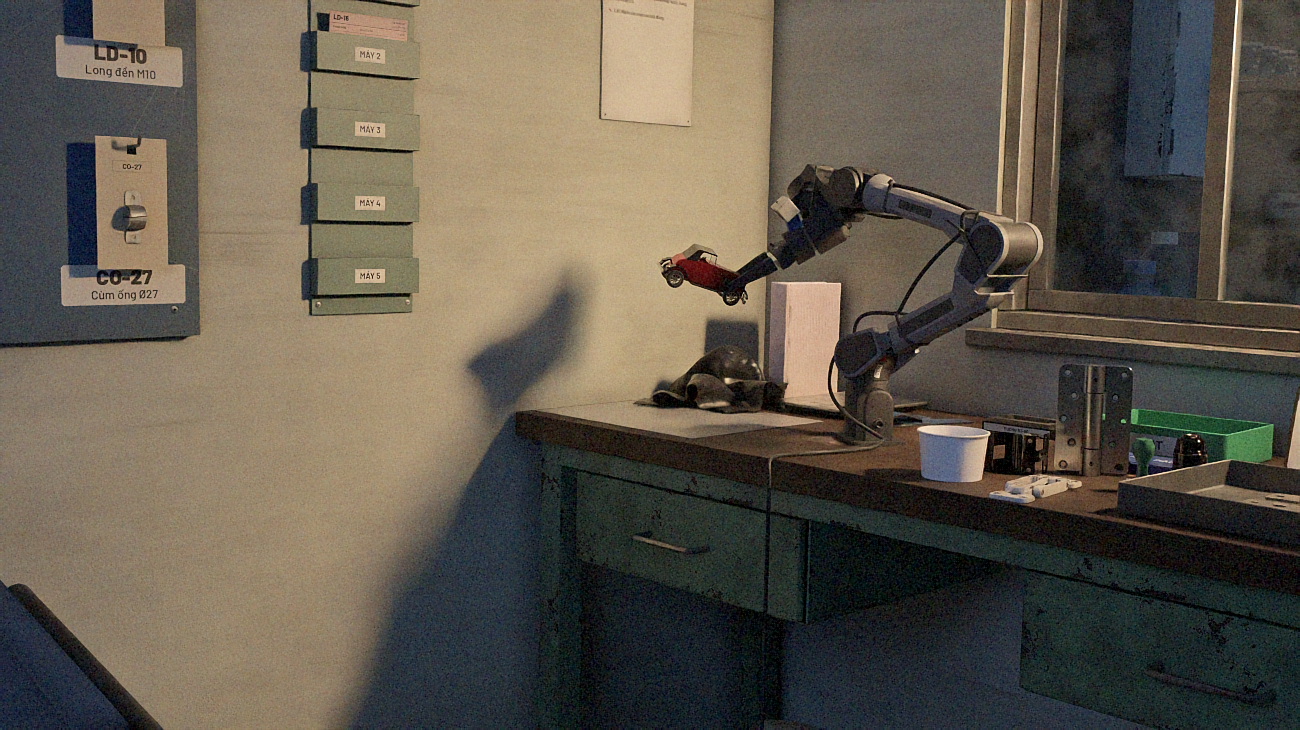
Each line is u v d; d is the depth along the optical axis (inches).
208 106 73.16
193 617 75.14
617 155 92.95
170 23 70.61
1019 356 88.76
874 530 69.60
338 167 78.52
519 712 91.43
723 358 94.00
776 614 74.73
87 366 70.03
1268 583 54.19
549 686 89.44
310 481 79.29
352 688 82.45
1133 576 59.57
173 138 71.25
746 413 89.66
